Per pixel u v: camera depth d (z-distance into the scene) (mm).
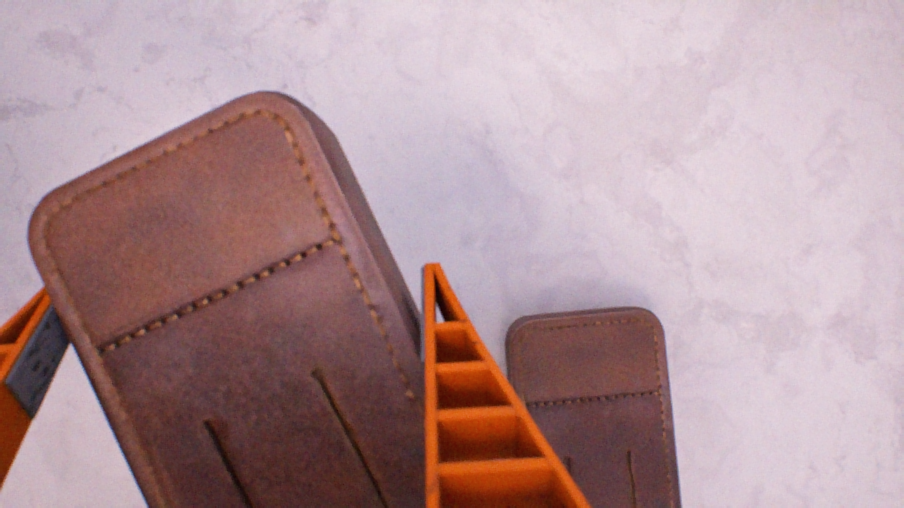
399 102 386
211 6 385
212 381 172
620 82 387
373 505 172
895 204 388
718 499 385
